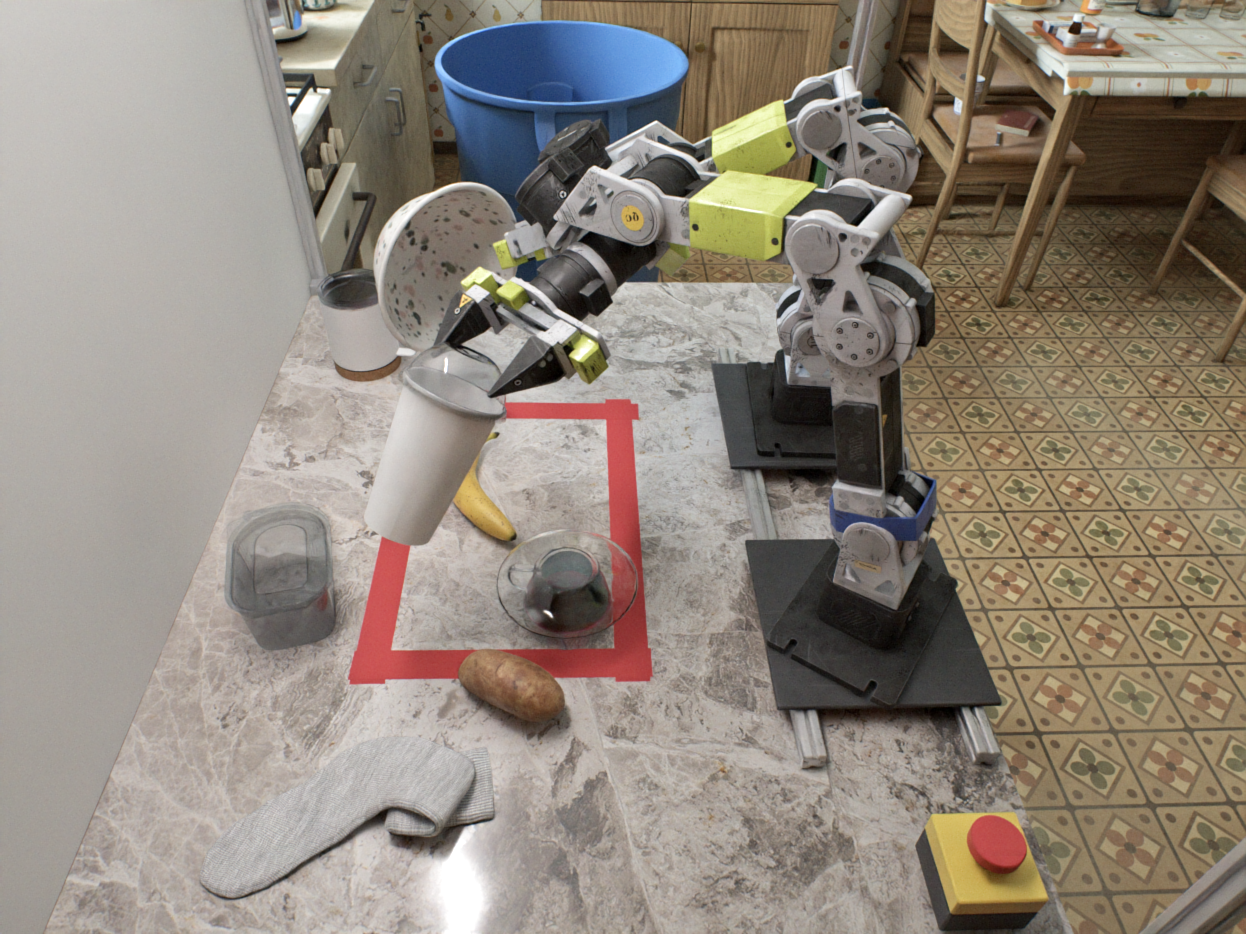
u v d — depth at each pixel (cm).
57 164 68.5
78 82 71.5
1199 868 151.1
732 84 306.7
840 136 83.5
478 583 92.0
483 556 94.8
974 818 68.7
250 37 109.0
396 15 253.9
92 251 73.3
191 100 92.3
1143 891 148.0
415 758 74.3
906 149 84.9
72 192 70.5
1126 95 231.8
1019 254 271.5
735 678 84.1
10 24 63.0
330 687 82.3
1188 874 150.3
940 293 289.7
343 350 114.1
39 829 65.6
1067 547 206.3
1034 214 262.4
